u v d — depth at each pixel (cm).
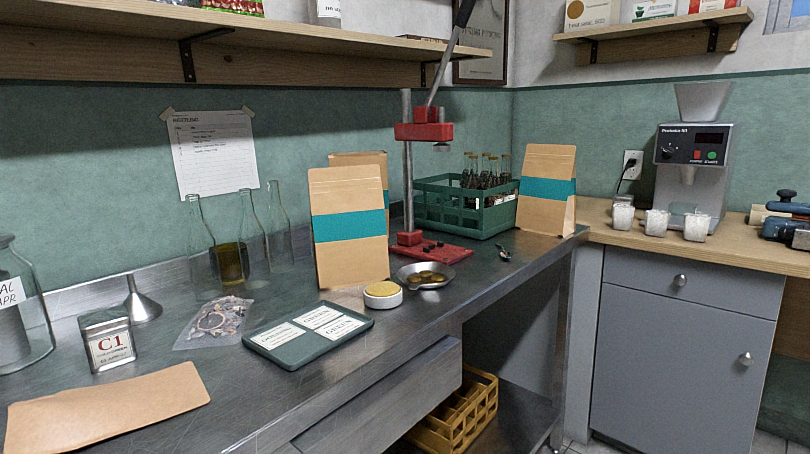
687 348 133.3
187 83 96.6
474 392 157.1
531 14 193.0
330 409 62.8
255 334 75.6
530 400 159.4
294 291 94.6
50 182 82.5
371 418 71.0
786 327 155.1
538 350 168.2
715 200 141.7
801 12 146.0
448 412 147.3
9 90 76.5
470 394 158.6
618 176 183.5
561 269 141.7
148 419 55.7
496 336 180.4
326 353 70.1
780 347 157.6
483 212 122.9
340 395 63.9
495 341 181.4
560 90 191.7
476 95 183.9
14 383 65.6
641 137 174.5
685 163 138.0
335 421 62.0
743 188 156.6
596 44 176.4
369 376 68.1
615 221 141.2
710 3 142.4
